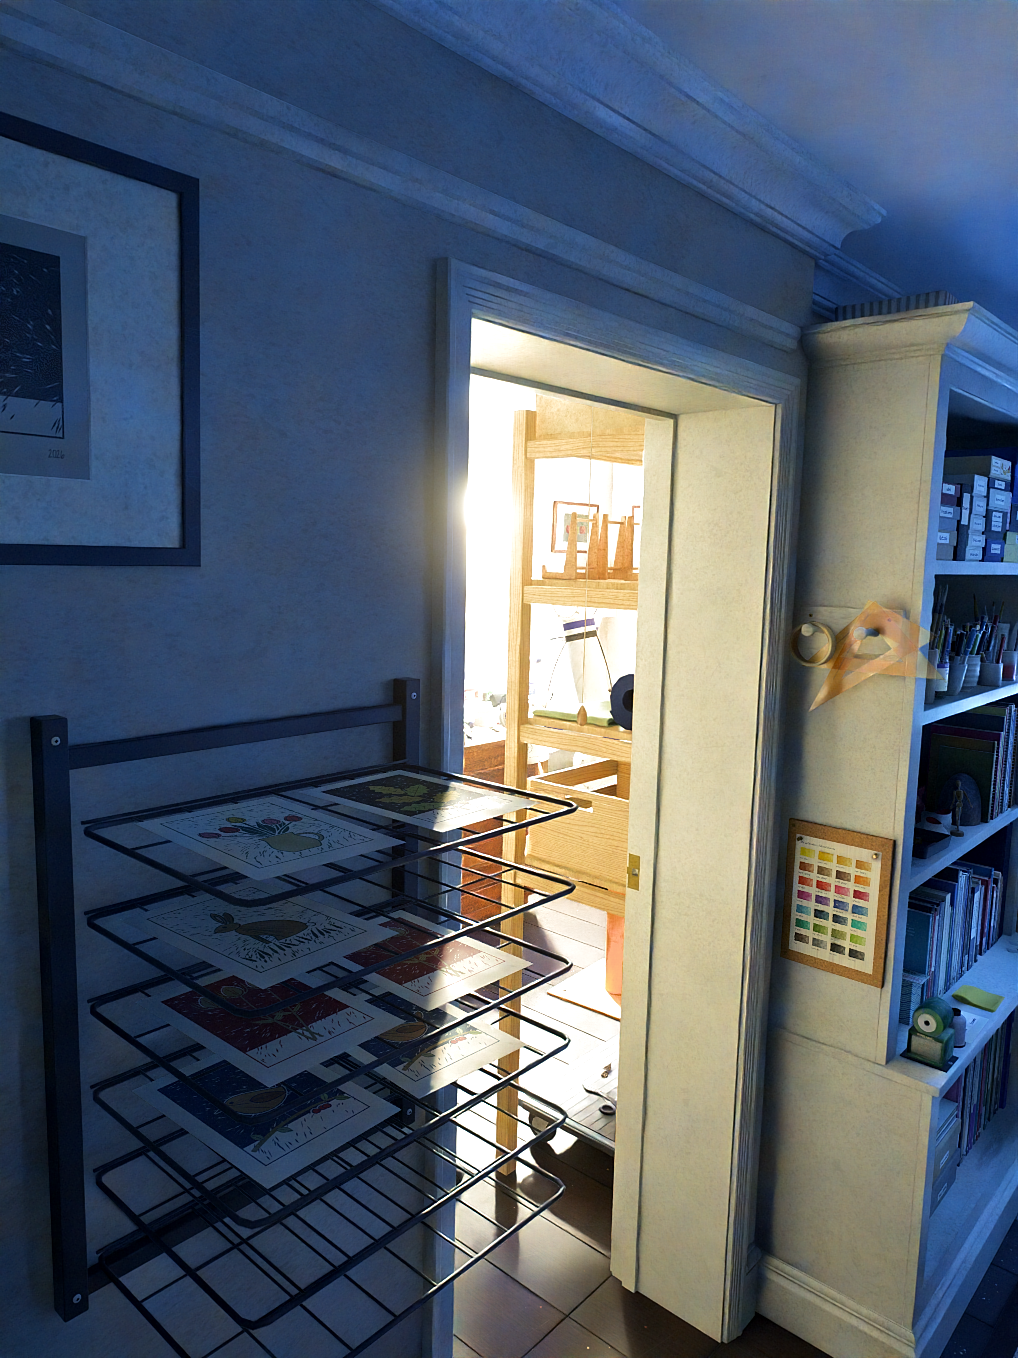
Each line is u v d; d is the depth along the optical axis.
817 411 1.930
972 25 1.229
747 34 1.263
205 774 0.990
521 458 2.382
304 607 1.061
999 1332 2.123
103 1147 0.948
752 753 1.916
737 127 1.479
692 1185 2.098
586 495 5.799
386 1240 0.828
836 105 1.453
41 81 0.805
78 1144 0.900
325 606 1.082
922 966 2.150
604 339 1.390
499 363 1.489
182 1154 1.016
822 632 1.930
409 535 1.166
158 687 0.941
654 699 2.048
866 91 1.407
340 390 1.067
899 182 1.740
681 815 2.040
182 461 0.914
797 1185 2.100
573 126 1.313
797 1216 2.106
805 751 2.006
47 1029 0.879
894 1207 1.956
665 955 2.097
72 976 0.879
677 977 2.080
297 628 1.057
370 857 1.063
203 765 0.987
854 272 2.217
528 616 2.449
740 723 1.929
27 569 0.837
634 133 1.373
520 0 1.134
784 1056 2.096
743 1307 2.101
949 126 1.513
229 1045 0.816
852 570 1.908
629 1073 2.190
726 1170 2.036
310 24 0.991
